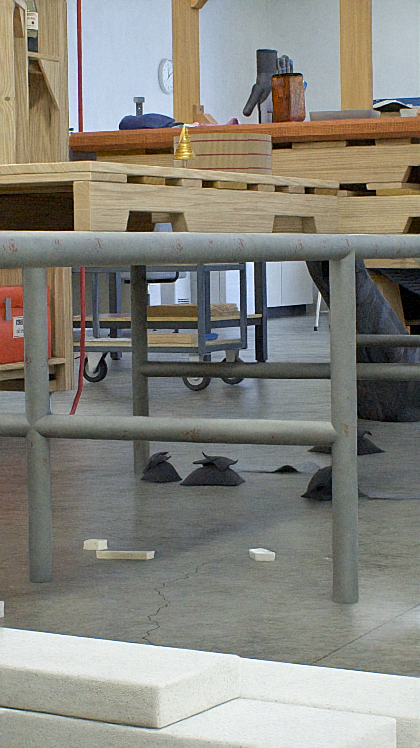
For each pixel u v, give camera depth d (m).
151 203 3.519
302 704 1.713
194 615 2.965
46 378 3.272
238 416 6.603
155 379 8.654
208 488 4.579
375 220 4.475
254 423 3.096
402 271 8.364
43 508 3.279
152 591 3.184
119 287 10.323
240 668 1.854
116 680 1.638
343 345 3.015
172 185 3.649
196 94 5.379
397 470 4.890
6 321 6.222
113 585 3.248
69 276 6.525
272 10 18.051
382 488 4.522
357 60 5.069
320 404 7.068
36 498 3.276
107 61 15.021
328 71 17.851
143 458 4.903
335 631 2.821
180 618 2.942
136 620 2.932
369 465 5.016
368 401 6.352
